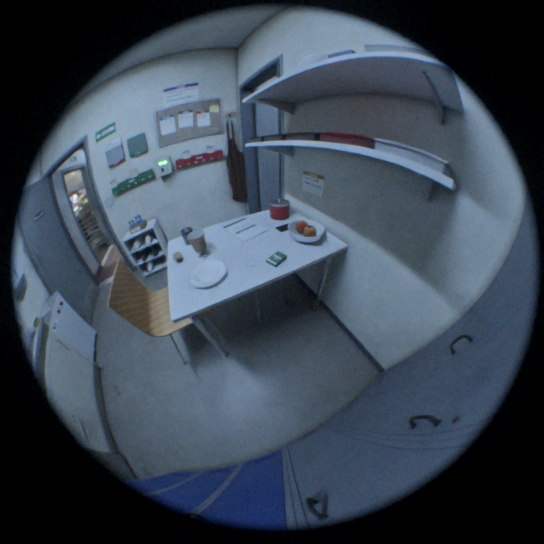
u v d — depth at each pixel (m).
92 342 0.872
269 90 0.498
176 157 1.394
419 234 0.510
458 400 0.092
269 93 0.544
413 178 0.434
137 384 0.796
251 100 0.652
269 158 1.838
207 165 1.663
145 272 1.756
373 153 0.306
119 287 0.604
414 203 0.480
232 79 0.991
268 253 0.862
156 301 0.927
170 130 1.130
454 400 0.105
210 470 0.364
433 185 0.368
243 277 0.735
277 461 0.383
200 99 1.039
